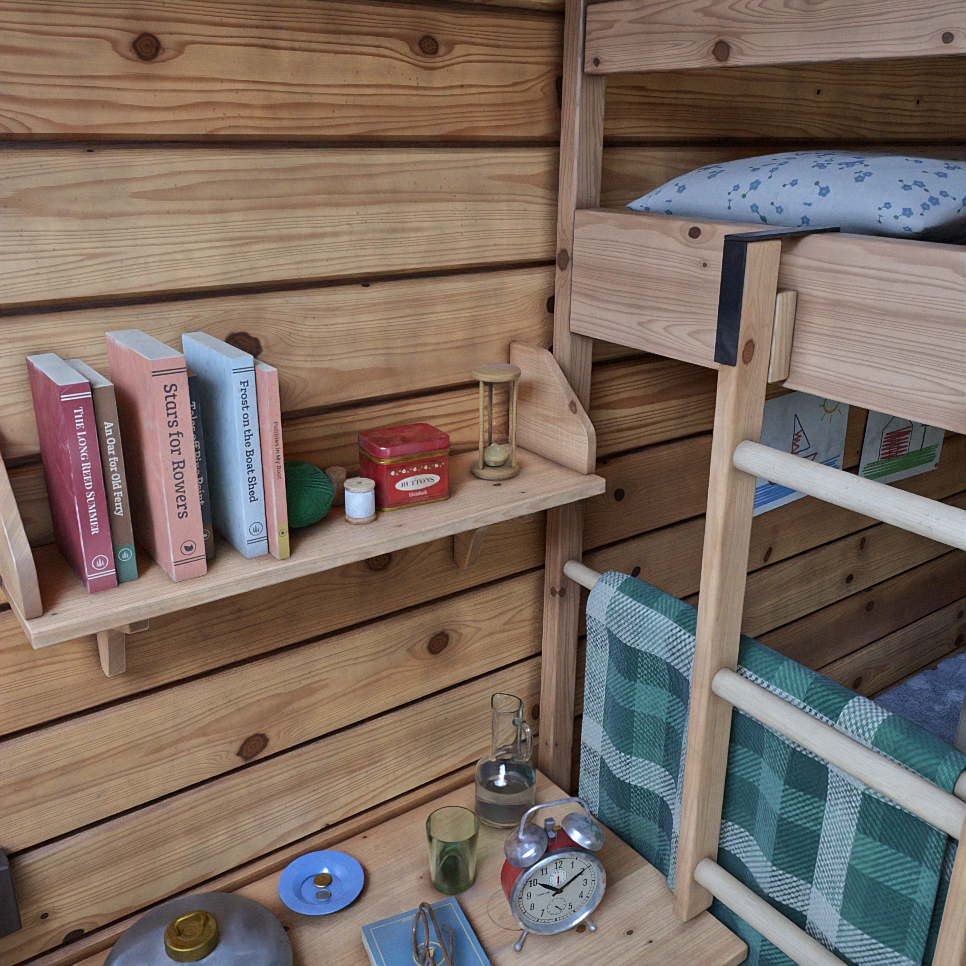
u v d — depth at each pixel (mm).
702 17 910
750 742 1040
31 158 804
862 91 1424
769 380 888
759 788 1045
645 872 1188
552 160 1124
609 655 1206
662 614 1115
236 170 908
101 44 810
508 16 1038
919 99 1513
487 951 1072
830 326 856
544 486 1061
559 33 1079
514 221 1117
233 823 1129
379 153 992
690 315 989
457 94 1025
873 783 835
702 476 1465
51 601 794
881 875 924
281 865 1191
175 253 897
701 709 985
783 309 868
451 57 1008
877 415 1706
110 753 1008
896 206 898
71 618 767
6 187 799
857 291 828
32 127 798
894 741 886
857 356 840
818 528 1704
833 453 1657
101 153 838
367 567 1137
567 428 1104
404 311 1064
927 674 2044
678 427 1398
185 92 861
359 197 991
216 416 867
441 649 1246
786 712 911
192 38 852
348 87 951
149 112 848
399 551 1159
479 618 1271
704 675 970
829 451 1648
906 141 1538
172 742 1048
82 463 770
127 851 1055
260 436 849
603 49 1023
